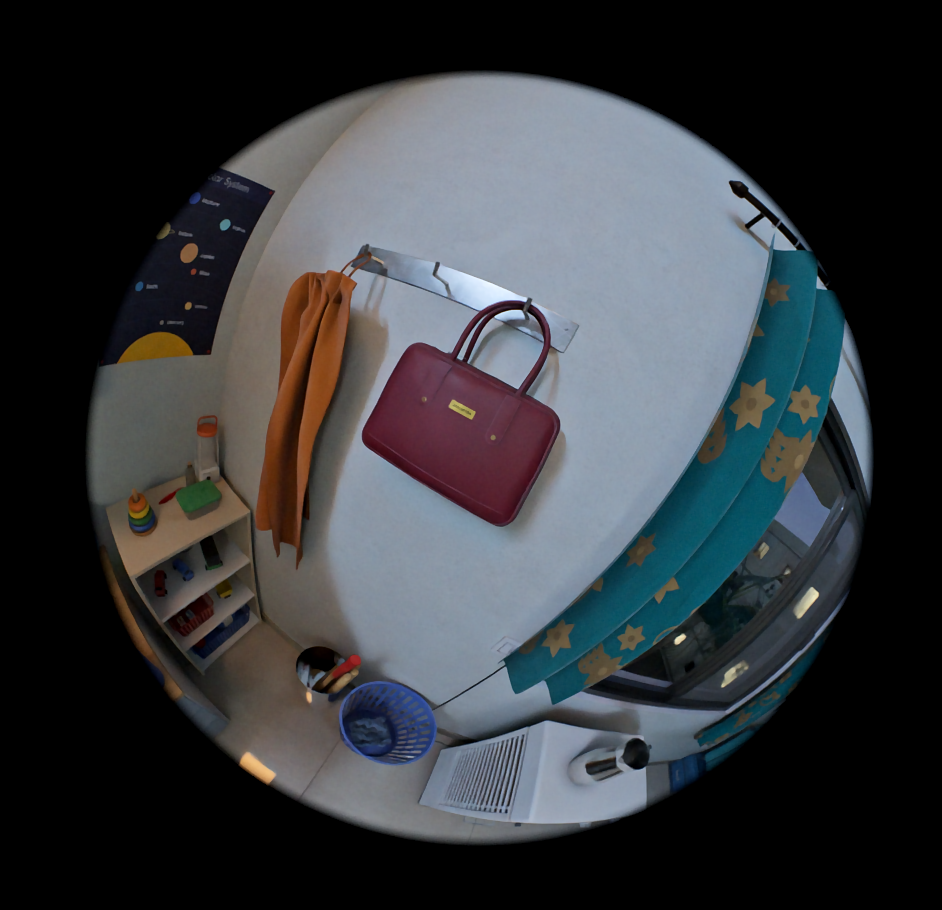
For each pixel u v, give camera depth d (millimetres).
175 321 364
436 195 394
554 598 563
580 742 464
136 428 360
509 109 270
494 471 398
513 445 390
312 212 449
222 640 729
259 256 507
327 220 450
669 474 442
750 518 325
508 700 725
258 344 584
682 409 409
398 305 478
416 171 379
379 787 525
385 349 506
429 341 484
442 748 865
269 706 645
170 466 542
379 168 386
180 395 501
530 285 418
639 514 474
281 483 558
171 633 410
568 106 233
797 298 190
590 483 483
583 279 394
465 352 450
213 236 313
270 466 501
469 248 419
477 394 386
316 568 735
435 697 817
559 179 334
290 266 503
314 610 823
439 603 642
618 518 486
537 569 553
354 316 503
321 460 613
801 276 166
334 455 599
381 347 507
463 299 447
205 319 465
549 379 455
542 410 385
